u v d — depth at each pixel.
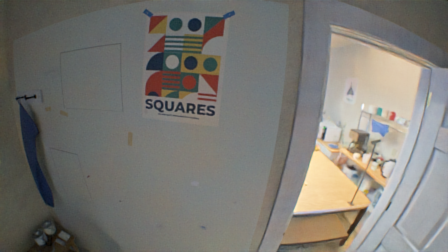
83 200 0.894
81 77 0.656
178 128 0.692
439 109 0.480
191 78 0.629
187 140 0.704
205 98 0.646
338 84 2.873
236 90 0.634
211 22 0.567
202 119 0.670
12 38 0.603
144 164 0.756
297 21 0.541
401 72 1.373
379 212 0.860
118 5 0.558
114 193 0.835
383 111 1.574
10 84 0.698
